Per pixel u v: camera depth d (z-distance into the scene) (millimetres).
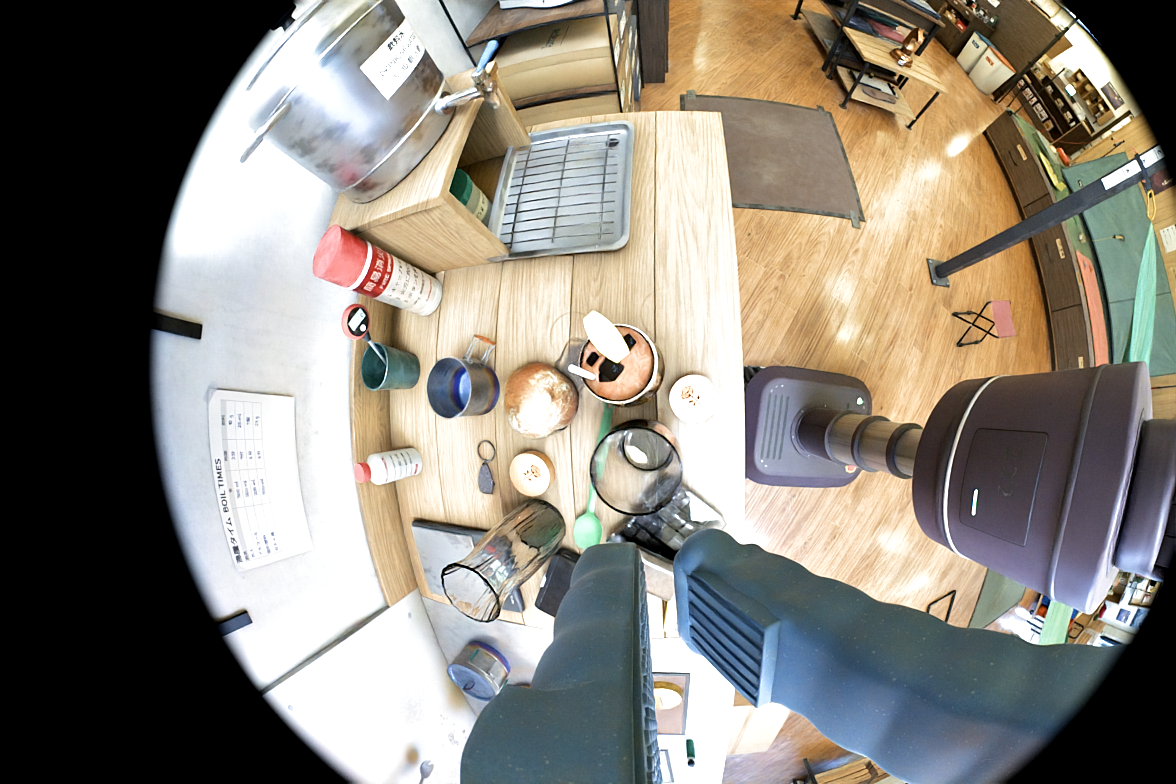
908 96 1508
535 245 445
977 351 1339
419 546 377
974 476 273
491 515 413
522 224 447
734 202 1354
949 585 1221
